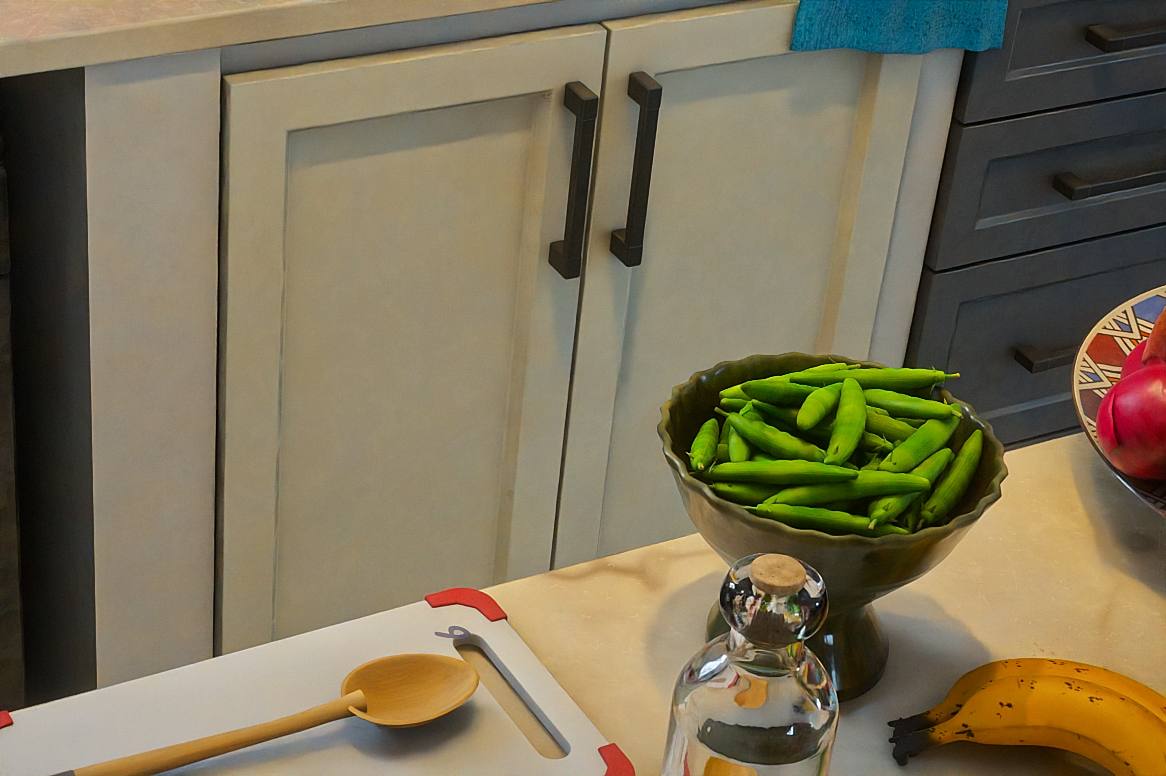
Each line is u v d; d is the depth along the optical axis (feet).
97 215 6.061
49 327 6.567
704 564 4.151
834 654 3.845
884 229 7.446
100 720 3.620
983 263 7.765
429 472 7.084
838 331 7.582
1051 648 4.039
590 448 7.304
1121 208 7.954
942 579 4.177
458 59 6.315
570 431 7.224
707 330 7.352
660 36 6.611
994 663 3.842
